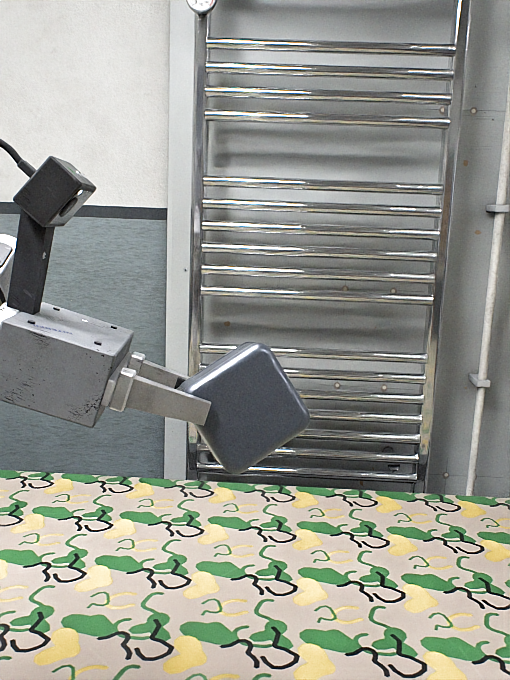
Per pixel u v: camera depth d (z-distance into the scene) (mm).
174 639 821
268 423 579
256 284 1419
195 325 1341
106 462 1530
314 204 1283
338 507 1202
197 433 1386
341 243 1395
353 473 1385
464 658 807
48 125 1392
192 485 1271
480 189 1362
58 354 515
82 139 1394
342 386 1453
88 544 1039
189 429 1385
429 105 1335
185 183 1385
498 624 877
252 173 1375
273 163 1370
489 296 1347
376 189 1272
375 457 1374
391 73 1231
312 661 791
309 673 770
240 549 1042
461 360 1431
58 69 1370
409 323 1421
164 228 1422
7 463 1541
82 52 1361
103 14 1346
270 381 578
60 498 1194
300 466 1492
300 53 1327
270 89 1246
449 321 1416
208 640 822
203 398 565
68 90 1377
